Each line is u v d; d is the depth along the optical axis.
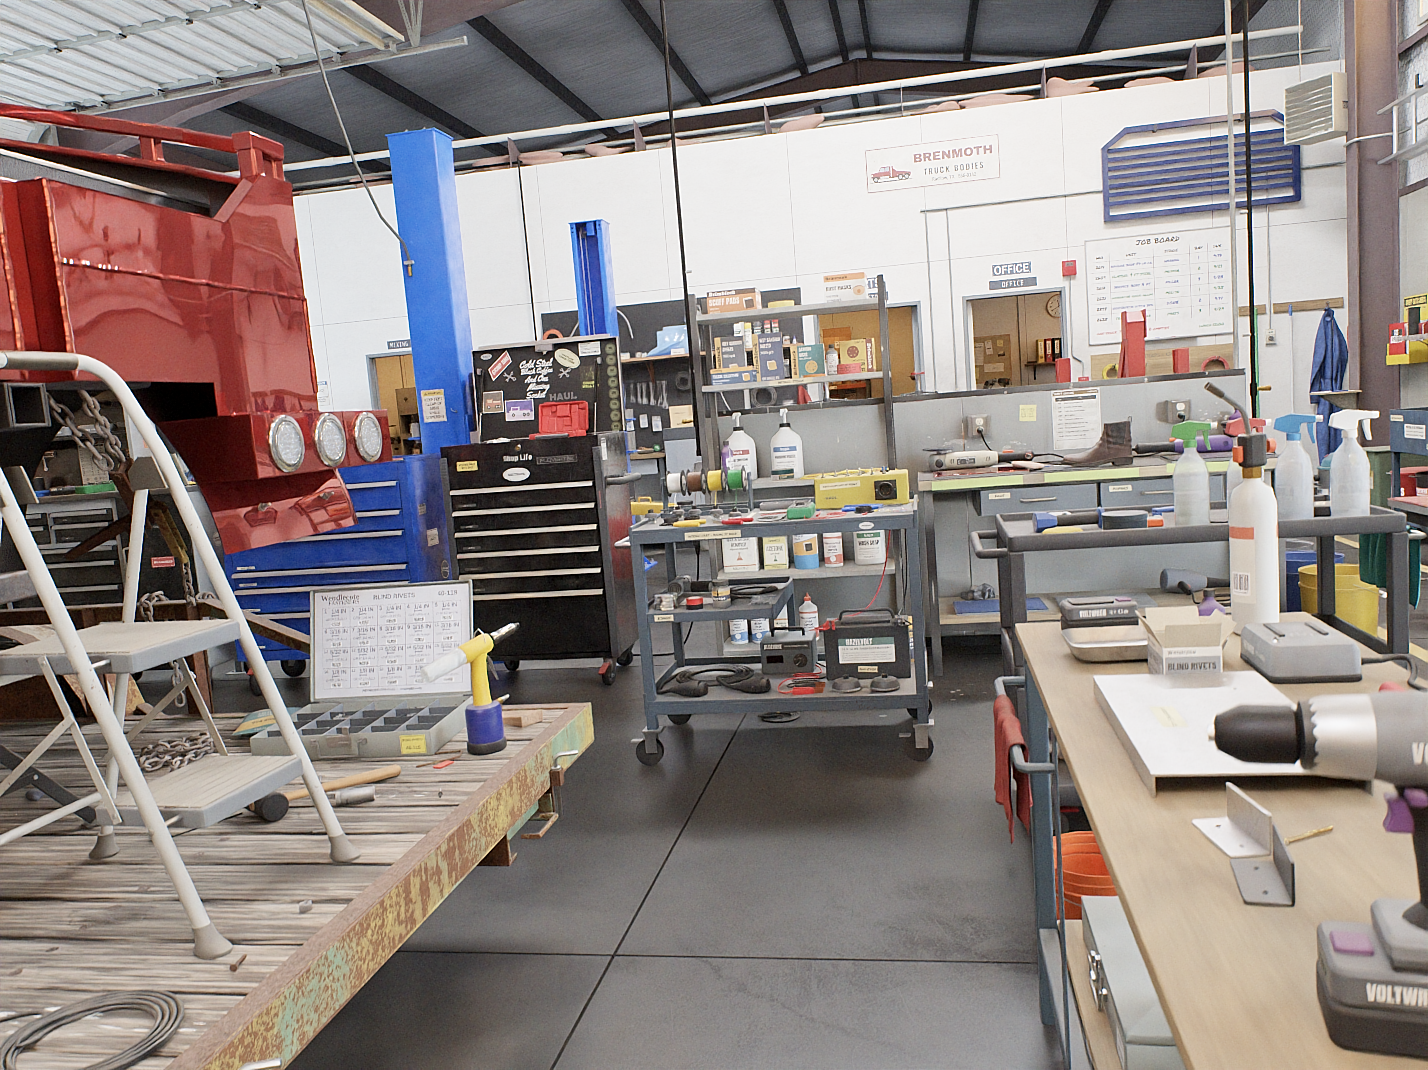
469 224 10.767
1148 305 9.692
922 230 9.977
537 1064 2.166
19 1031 1.456
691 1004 2.339
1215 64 9.642
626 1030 2.260
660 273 10.477
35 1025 1.459
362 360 11.164
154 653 1.736
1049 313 13.791
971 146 9.802
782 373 5.302
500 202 10.680
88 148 10.438
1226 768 1.185
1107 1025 1.767
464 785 2.355
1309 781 1.202
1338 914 0.910
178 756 2.712
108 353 2.148
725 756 3.987
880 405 5.333
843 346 5.201
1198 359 9.666
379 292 11.034
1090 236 9.717
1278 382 9.586
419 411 5.891
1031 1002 2.242
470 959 2.617
